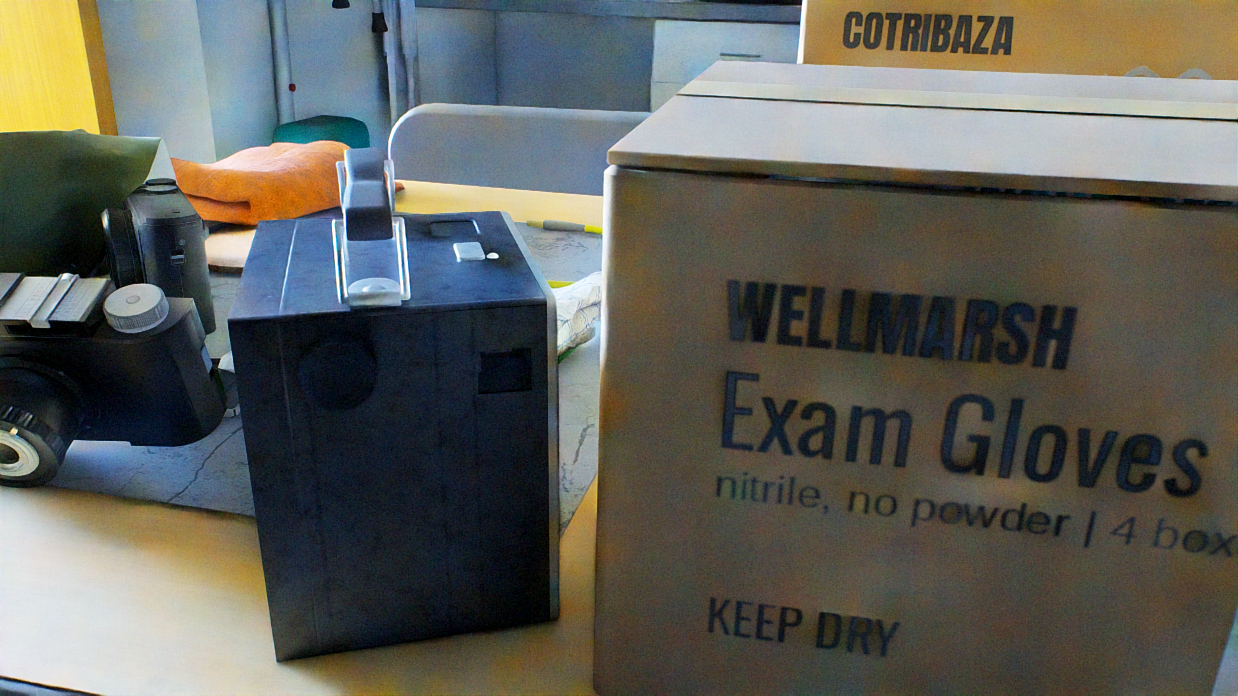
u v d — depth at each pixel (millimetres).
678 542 252
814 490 240
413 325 256
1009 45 540
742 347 231
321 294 262
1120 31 524
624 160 220
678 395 238
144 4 1825
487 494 282
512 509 286
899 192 212
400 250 255
